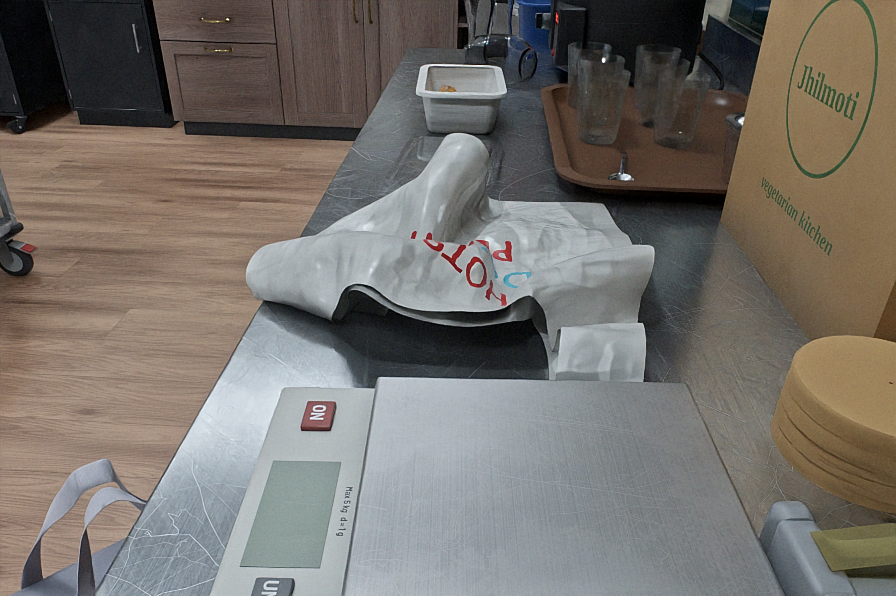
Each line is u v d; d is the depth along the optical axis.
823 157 0.500
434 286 0.505
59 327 2.141
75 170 3.295
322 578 0.294
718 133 0.946
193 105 3.653
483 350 0.495
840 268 0.476
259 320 0.523
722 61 1.264
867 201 0.446
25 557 1.415
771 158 0.586
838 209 0.479
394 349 0.494
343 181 0.772
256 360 0.479
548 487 0.328
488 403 0.381
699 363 0.487
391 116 0.994
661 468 0.341
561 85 1.081
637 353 0.413
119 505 1.537
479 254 0.545
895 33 0.420
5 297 2.287
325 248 0.522
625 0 1.085
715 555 0.297
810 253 0.517
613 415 0.374
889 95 0.424
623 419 0.372
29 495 1.557
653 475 0.337
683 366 0.484
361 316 0.531
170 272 2.457
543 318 0.520
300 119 3.650
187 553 0.340
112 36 3.617
